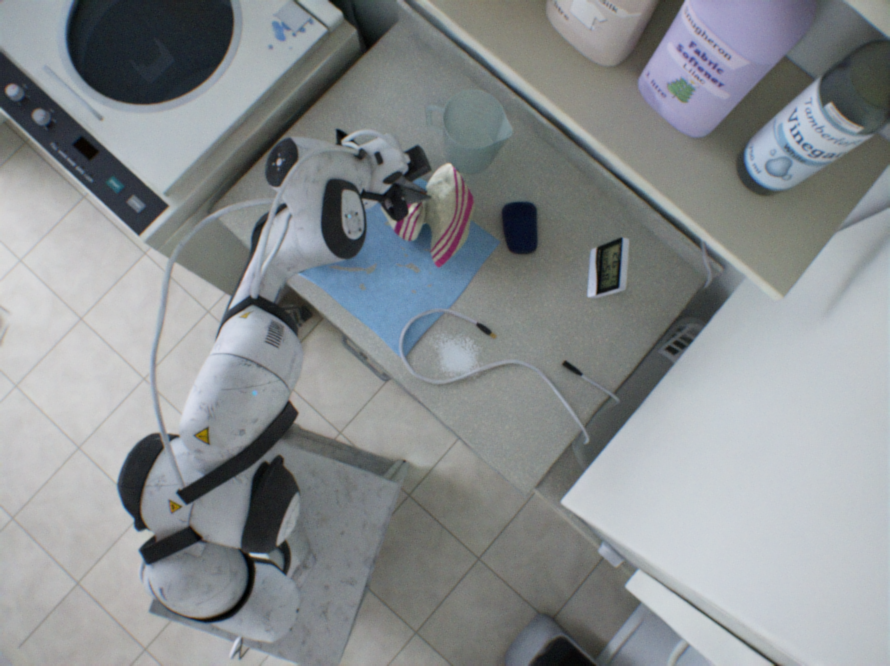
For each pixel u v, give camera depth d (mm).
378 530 1353
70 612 1978
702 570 526
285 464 1367
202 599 762
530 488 1192
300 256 908
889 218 751
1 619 1969
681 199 709
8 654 1938
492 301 1240
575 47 726
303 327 2126
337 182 879
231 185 1326
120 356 2096
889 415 464
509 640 2005
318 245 876
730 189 712
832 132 556
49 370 2083
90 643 1967
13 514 2015
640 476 828
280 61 1243
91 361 2091
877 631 330
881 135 727
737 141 721
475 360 1223
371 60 1303
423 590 2019
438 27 1279
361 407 2095
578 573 2039
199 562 752
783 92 731
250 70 1239
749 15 528
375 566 2025
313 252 890
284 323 803
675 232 1207
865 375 535
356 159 932
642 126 720
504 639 2005
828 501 450
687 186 711
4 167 2175
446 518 2052
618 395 1311
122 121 1217
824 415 545
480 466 2078
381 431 2085
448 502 2060
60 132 1237
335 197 869
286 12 1256
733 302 1078
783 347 739
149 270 2139
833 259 813
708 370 917
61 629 1970
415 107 1292
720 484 616
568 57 729
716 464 658
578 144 1255
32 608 1977
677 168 714
